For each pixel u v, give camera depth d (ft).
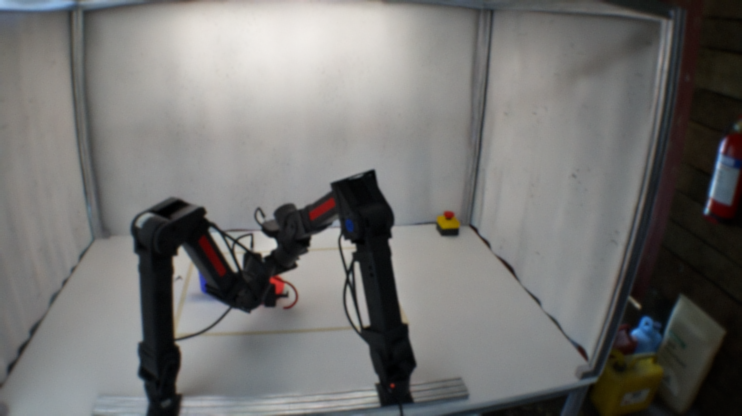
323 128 5.387
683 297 6.495
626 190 3.225
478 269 5.040
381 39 5.124
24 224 3.420
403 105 5.457
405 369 3.039
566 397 6.870
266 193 5.545
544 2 3.825
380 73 5.270
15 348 3.097
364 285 3.020
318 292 4.483
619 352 6.167
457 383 3.294
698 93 6.359
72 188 4.597
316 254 5.191
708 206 5.808
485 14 5.102
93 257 4.754
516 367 3.559
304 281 4.654
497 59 5.179
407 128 5.573
